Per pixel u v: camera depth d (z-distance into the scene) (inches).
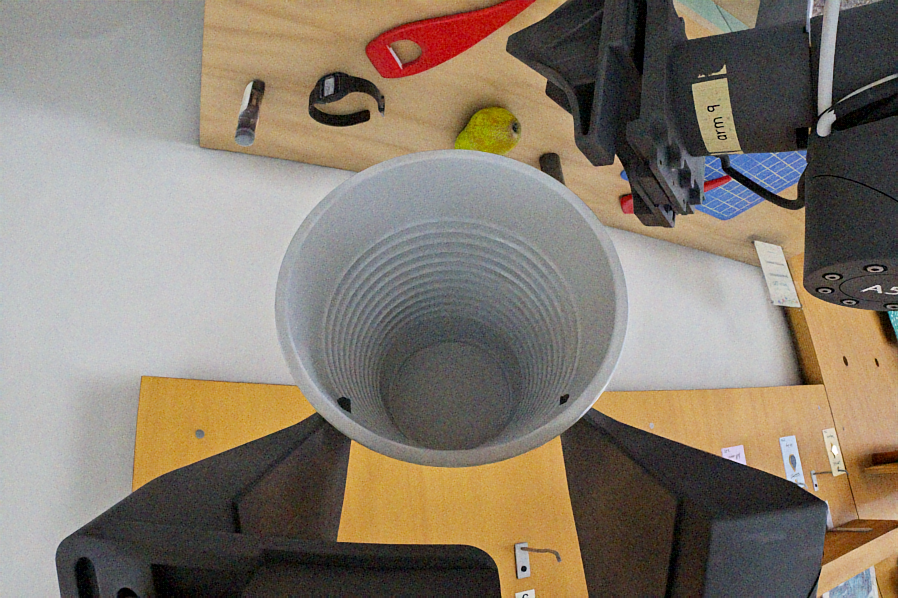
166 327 17.88
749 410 28.73
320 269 5.72
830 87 5.56
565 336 6.40
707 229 32.85
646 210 9.31
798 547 2.27
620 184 27.07
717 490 2.60
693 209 9.18
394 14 15.66
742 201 28.95
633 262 31.84
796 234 34.13
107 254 17.67
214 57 16.34
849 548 23.46
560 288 6.41
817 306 39.38
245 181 21.72
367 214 6.03
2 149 16.88
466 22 15.86
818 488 29.69
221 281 19.59
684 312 32.51
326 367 5.70
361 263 6.58
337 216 5.61
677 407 25.65
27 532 13.16
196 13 23.93
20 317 15.28
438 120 21.33
